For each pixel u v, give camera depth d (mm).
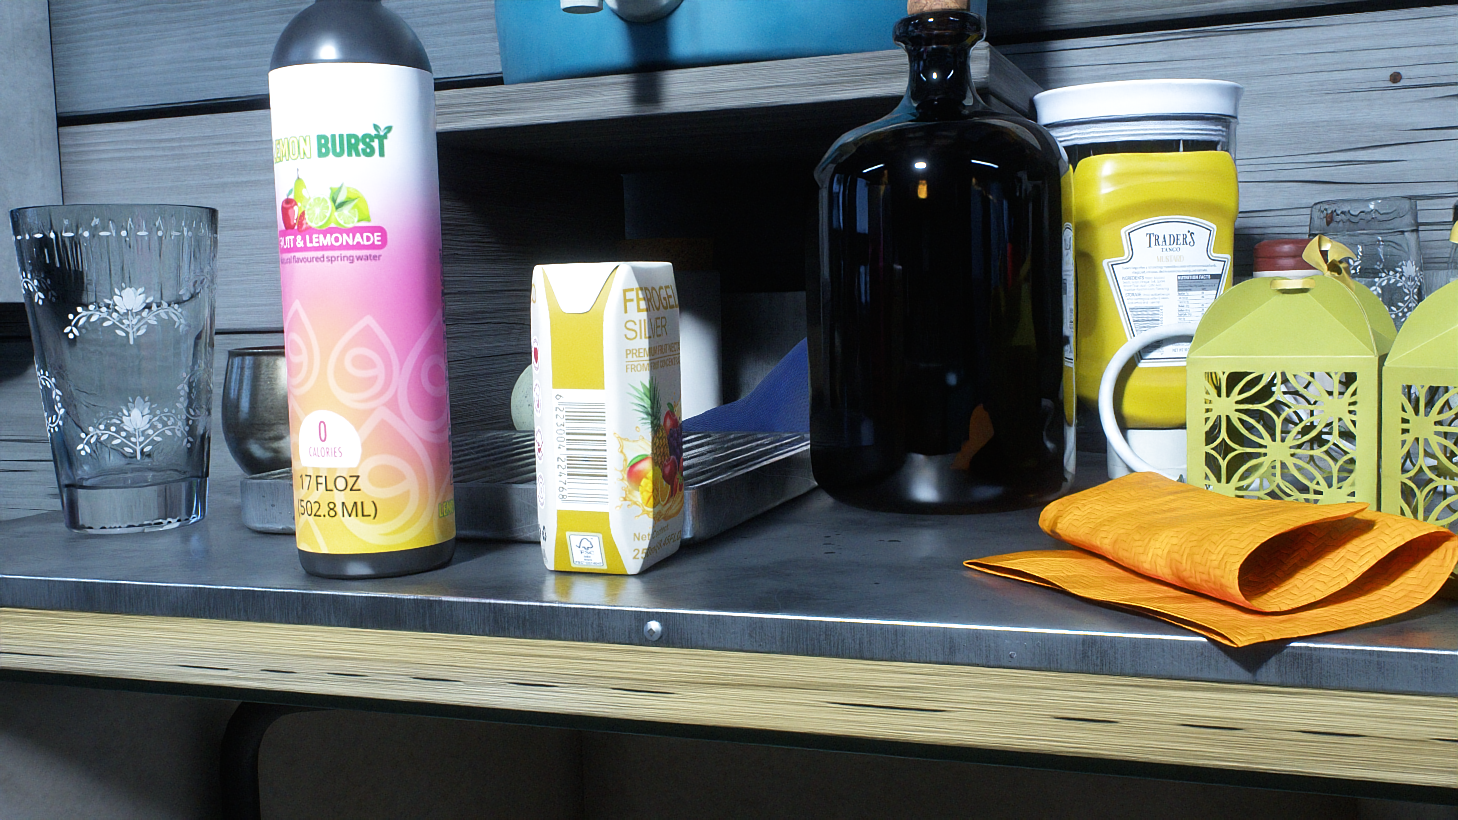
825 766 1027
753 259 1031
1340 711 354
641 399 457
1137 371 628
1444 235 875
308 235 460
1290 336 477
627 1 700
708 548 508
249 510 568
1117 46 931
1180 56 918
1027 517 554
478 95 740
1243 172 912
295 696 514
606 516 458
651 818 1079
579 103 720
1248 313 492
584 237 974
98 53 1217
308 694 512
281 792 760
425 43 1108
